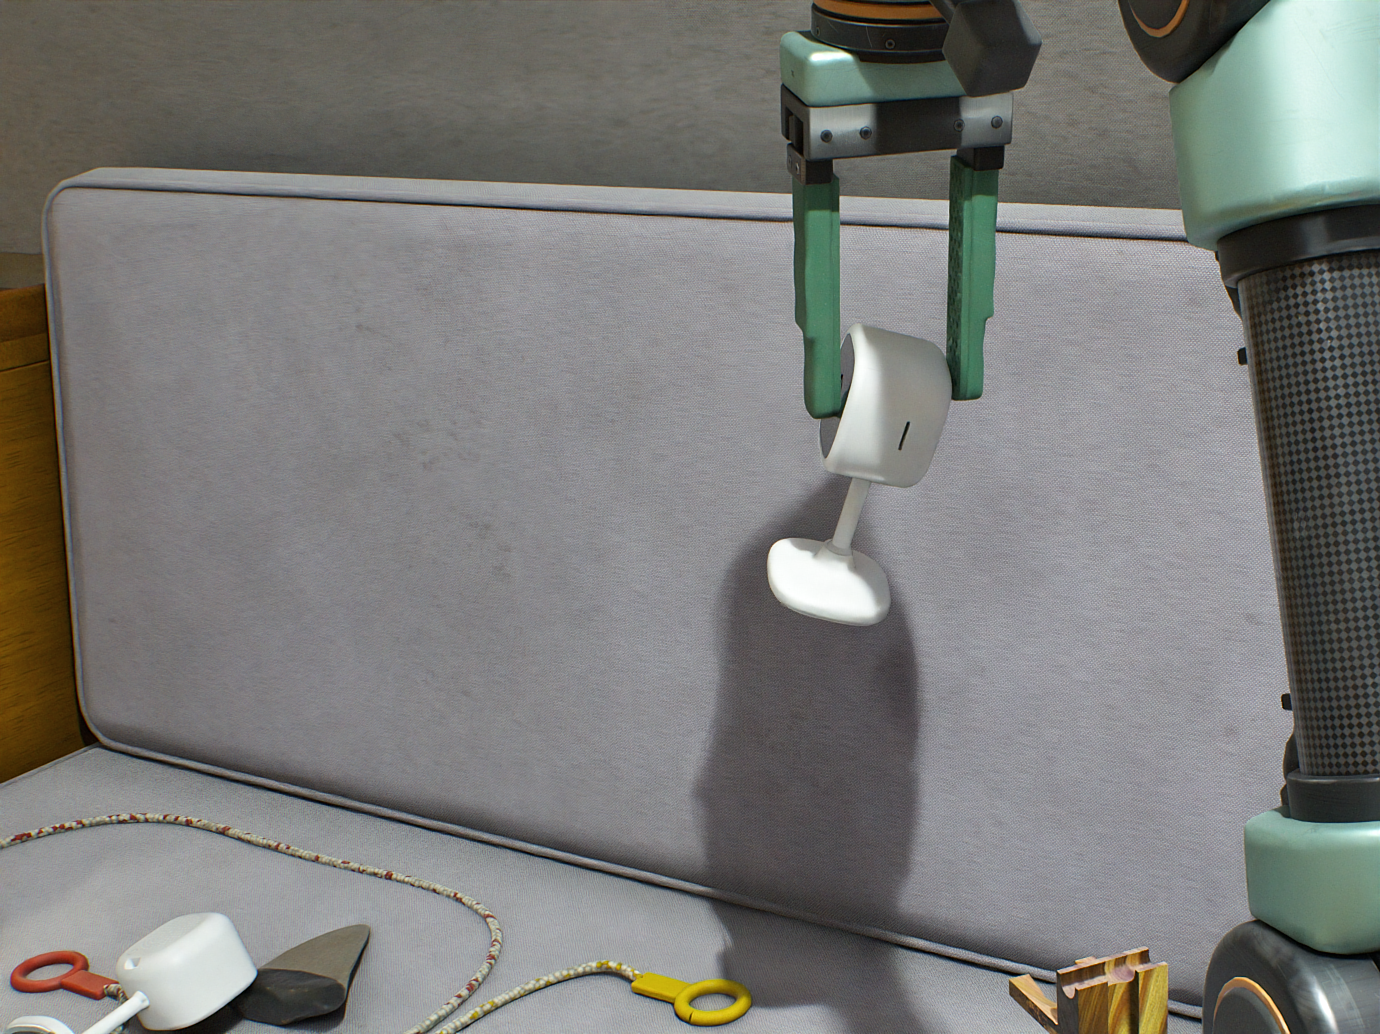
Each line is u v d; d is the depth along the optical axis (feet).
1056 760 3.425
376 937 3.809
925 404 2.602
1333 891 1.414
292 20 4.314
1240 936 1.503
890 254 3.408
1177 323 3.164
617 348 3.710
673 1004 3.544
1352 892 1.409
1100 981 2.821
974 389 2.684
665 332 3.648
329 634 4.249
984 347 3.343
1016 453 3.351
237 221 4.163
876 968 3.638
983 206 2.562
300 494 4.195
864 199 3.533
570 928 3.823
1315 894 1.424
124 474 4.467
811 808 3.707
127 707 4.635
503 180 4.160
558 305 3.766
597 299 3.720
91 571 4.606
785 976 3.623
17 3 4.728
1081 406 3.275
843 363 2.676
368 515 4.112
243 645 4.388
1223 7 1.388
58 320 4.515
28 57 4.768
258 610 4.339
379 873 4.045
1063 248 3.254
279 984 3.503
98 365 4.450
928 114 2.445
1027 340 3.301
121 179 4.343
